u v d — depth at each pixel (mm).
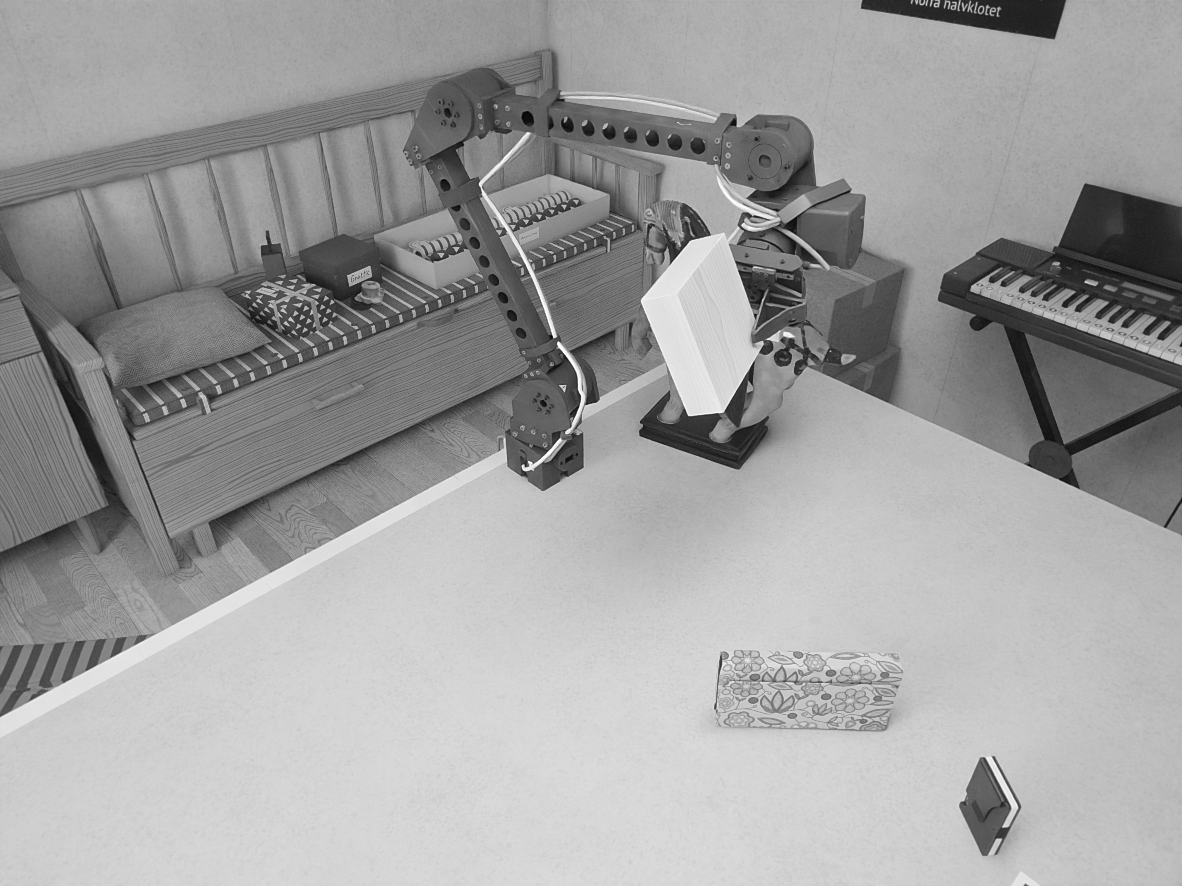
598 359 3206
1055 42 1963
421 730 961
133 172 2323
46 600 2247
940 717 973
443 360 2660
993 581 1141
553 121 1033
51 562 2359
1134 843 855
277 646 1057
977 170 2208
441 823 874
